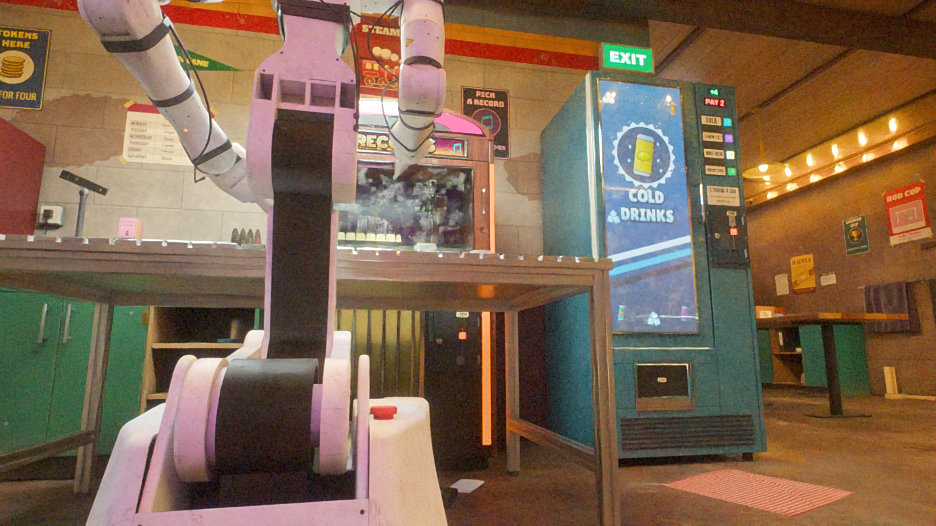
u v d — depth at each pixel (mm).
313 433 667
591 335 1326
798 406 4621
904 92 4516
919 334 5301
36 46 2652
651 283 2299
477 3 3204
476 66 3133
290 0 1058
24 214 2413
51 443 1504
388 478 647
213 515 580
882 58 3995
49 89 2633
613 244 2292
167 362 2277
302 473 650
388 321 2129
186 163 2706
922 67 4121
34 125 2592
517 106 3144
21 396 1955
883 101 4677
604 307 1317
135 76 945
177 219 2655
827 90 4480
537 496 1724
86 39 2708
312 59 1035
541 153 3071
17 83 2606
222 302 1893
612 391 1281
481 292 1821
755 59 4007
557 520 1475
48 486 1867
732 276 2389
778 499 1675
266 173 946
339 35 1084
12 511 1570
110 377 2023
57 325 2016
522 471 2091
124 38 879
